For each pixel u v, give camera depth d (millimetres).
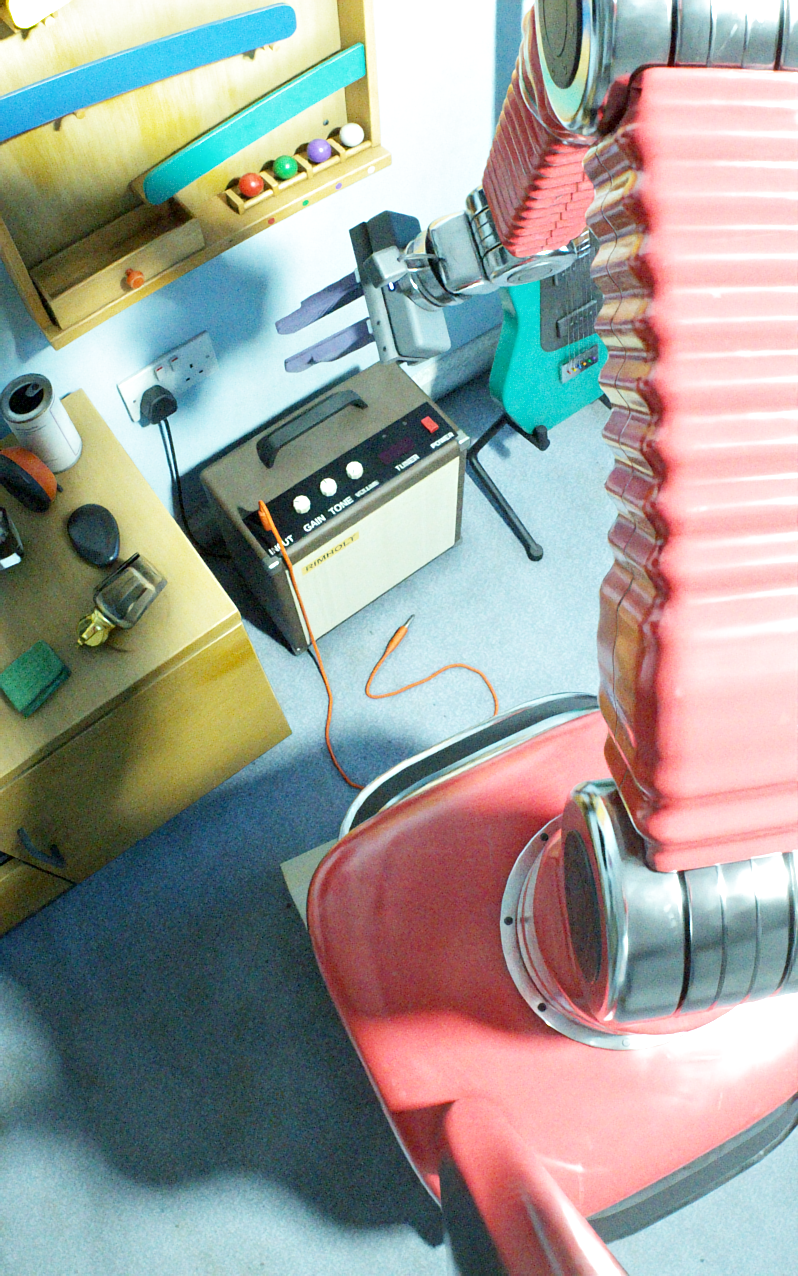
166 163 915
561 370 1454
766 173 305
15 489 1067
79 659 1013
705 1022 505
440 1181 402
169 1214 1281
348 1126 1329
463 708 1565
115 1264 1251
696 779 368
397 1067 601
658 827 385
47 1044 1381
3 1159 1312
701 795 372
